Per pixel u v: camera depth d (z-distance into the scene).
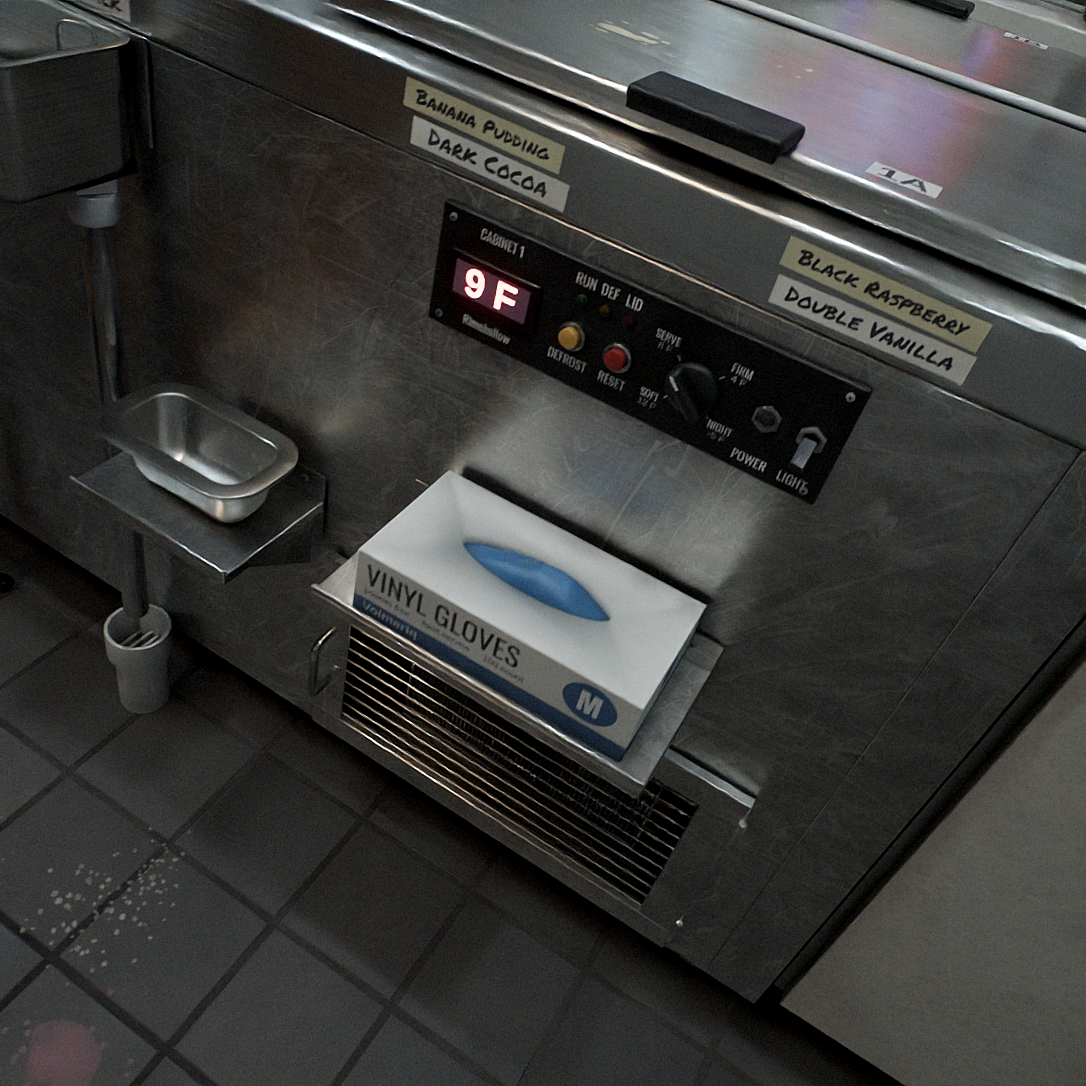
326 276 0.783
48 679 1.248
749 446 0.658
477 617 0.695
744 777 0.835
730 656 0.773
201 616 1.164
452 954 1.088
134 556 1.078
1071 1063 0.838
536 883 1.171
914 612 0.667
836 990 0.949
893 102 0.711
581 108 0.647
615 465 0.733
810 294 0.588
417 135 0.670
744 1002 1.112
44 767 1.159
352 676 1.144
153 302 0.909
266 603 1.077
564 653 0.683
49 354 1.041
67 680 1.253
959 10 1.009
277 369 0.870
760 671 0.765
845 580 0.682
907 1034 0.929
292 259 0.792
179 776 1.183
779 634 0.737
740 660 0.770
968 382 0.568
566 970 1.099
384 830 1.184
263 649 1.130
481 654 0.714
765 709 0.783
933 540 0.633
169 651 1.192
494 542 0.759
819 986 0.959
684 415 0.648
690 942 1.000
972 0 1.051
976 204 0.576
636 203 0.615
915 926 0.849
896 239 0.583
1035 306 0.548
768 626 0.738
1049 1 1.081
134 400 0.883
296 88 0.701
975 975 0.842
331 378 0.841
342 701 1.074
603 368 0.685
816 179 0.582
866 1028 0.955
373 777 1.234
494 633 0.695
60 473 1.158
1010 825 0.741
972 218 0.556
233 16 0.697
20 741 1.178
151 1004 0.991
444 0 0.678
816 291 0.585
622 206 0.621
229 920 1.068
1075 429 0.551
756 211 0.580
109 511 0.872
